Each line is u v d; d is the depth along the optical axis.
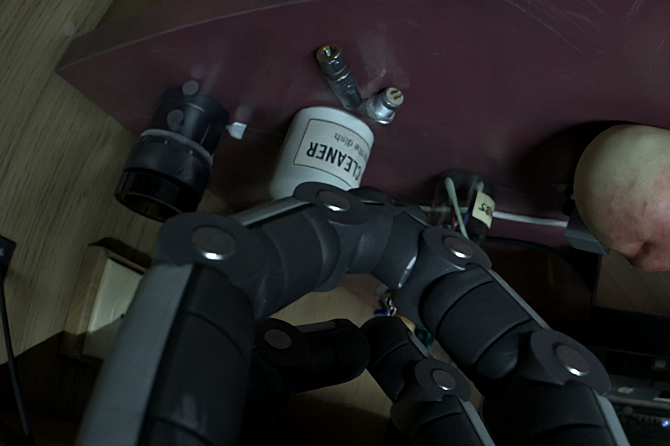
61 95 0.306
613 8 0.203
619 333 0.434
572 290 0.625
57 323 0.349
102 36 0.278
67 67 0.285
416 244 0.109
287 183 0.314
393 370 0.138
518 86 0.276
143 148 0.301
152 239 0.455
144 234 0.443
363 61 0.274
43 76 0.281
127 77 0.303
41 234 0.320
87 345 0.357
